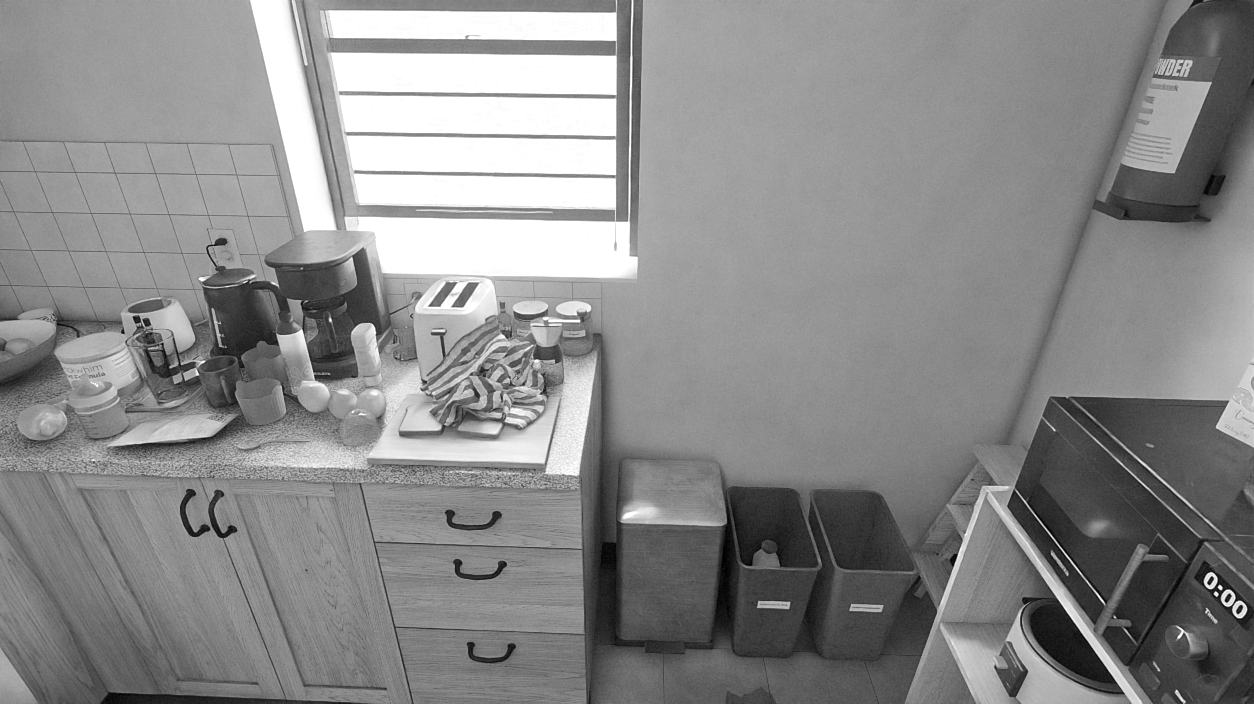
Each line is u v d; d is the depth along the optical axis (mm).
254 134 1570
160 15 1450
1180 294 1313
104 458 1263
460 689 1603
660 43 1441
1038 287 1683
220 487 1312
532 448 1281
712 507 1725
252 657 1573
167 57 1493
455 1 1579
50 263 1750
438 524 1338
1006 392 1838
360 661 1577
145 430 1333
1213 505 844
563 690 1589
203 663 1605
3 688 1325
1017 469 1737
